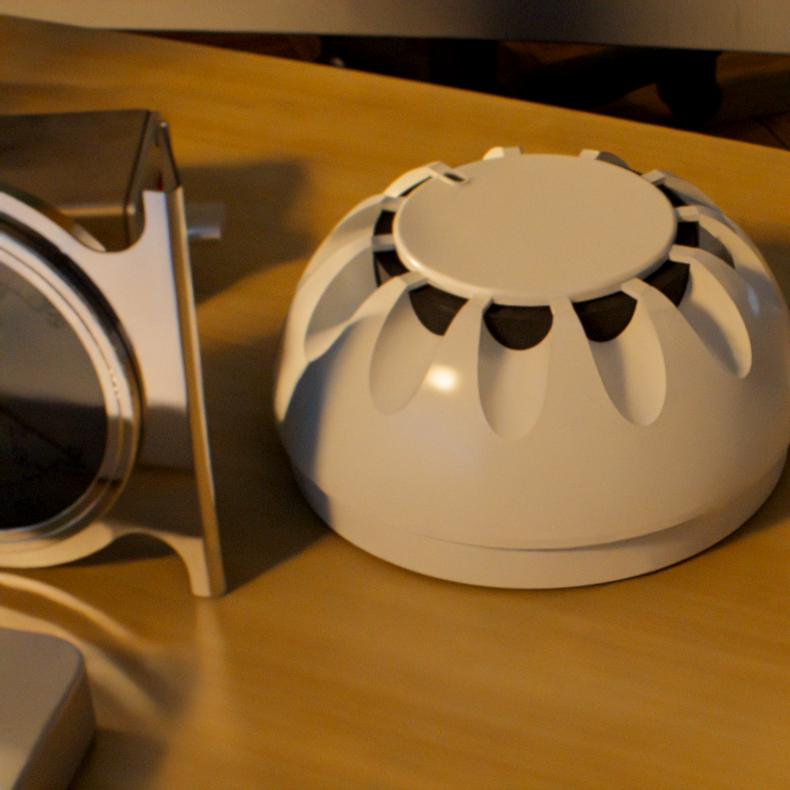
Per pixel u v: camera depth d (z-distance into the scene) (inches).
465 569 16.16
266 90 22.23
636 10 29.85
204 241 18.79
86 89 22.20
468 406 15.58
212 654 15.59
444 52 72.91
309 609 16.01
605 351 15.95
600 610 16.12
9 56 22.78
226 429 17.68
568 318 15.69
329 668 15.53
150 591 16.10
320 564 16.41
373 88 22.30
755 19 29.84
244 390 18.11
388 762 14.83
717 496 16.27
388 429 15.77
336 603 16.07
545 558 16.06
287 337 16.67
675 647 15.84
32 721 13.98
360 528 16.39
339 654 15.65
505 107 22.05
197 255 19.72
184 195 20.55
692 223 16.98
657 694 15.45
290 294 19.26
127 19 30.20
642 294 15.93
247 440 17.58
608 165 17.27
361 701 15.28
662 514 16.03
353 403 15.90
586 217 16.64
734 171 21.17
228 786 14.59
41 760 13.84
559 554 16.06
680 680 15.57
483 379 15.65
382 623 15.92
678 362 15.89
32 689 14.22
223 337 18.71
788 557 16.67
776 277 19.71
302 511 16.89
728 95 86.32
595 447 15.67
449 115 21.89
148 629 15.77
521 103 22.12
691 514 16.18
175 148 21.25
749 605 16.22
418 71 77.04
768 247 20.10
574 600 16.20
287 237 20.00
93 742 14.85
